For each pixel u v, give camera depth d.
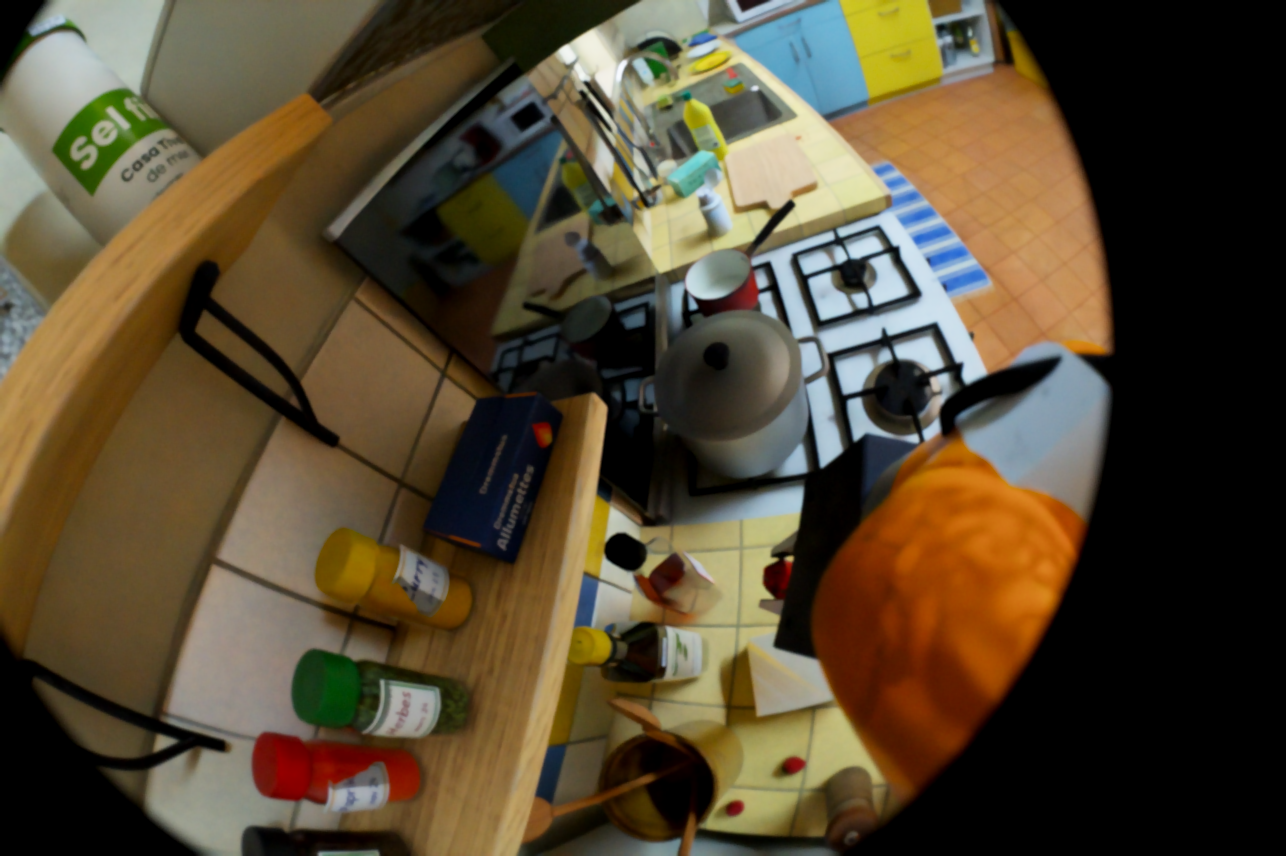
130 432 0.166
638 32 2.397
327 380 0.273
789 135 0.901
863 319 0.571
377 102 0.387
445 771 0.156
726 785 0.227
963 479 0.051
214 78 0.175
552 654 0.183
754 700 0.310
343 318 0.296
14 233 0.113
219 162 0.113
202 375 0.211
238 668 0.163
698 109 0.976
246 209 0.144
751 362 0.482
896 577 0.050
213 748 0.120
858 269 0.601
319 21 0.149
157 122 0.123
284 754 0.116
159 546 0.162
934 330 0.460
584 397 0.285
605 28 1.854
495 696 0.177
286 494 0.228
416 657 0.224
